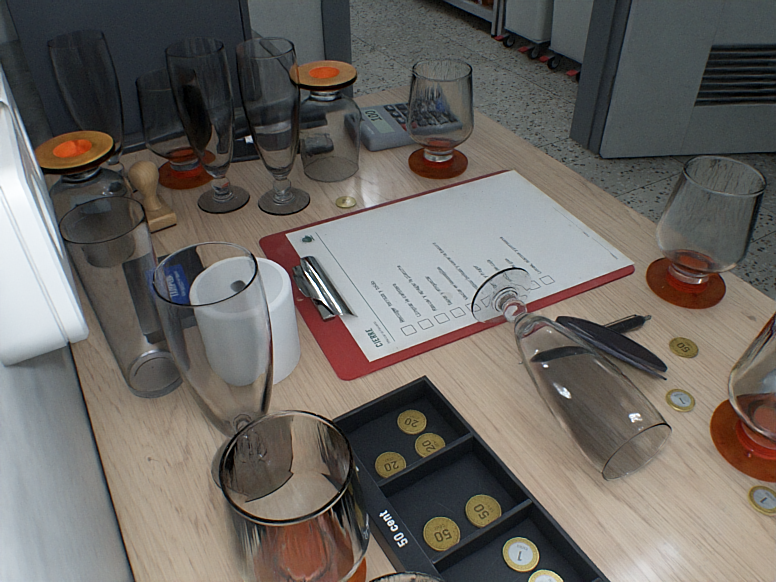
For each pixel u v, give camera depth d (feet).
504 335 1.877
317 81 2.297
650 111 7.203
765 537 1.379
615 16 6.763
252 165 2.662
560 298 1.984
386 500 1.381
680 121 7.314
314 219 2.350
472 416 1.652
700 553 1.355
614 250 2.161
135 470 1.534
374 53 10.342
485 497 1.448
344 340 1.854
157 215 2.283
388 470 1.507
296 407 1.680
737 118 7.342
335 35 5.107
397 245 2.196
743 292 2.012
